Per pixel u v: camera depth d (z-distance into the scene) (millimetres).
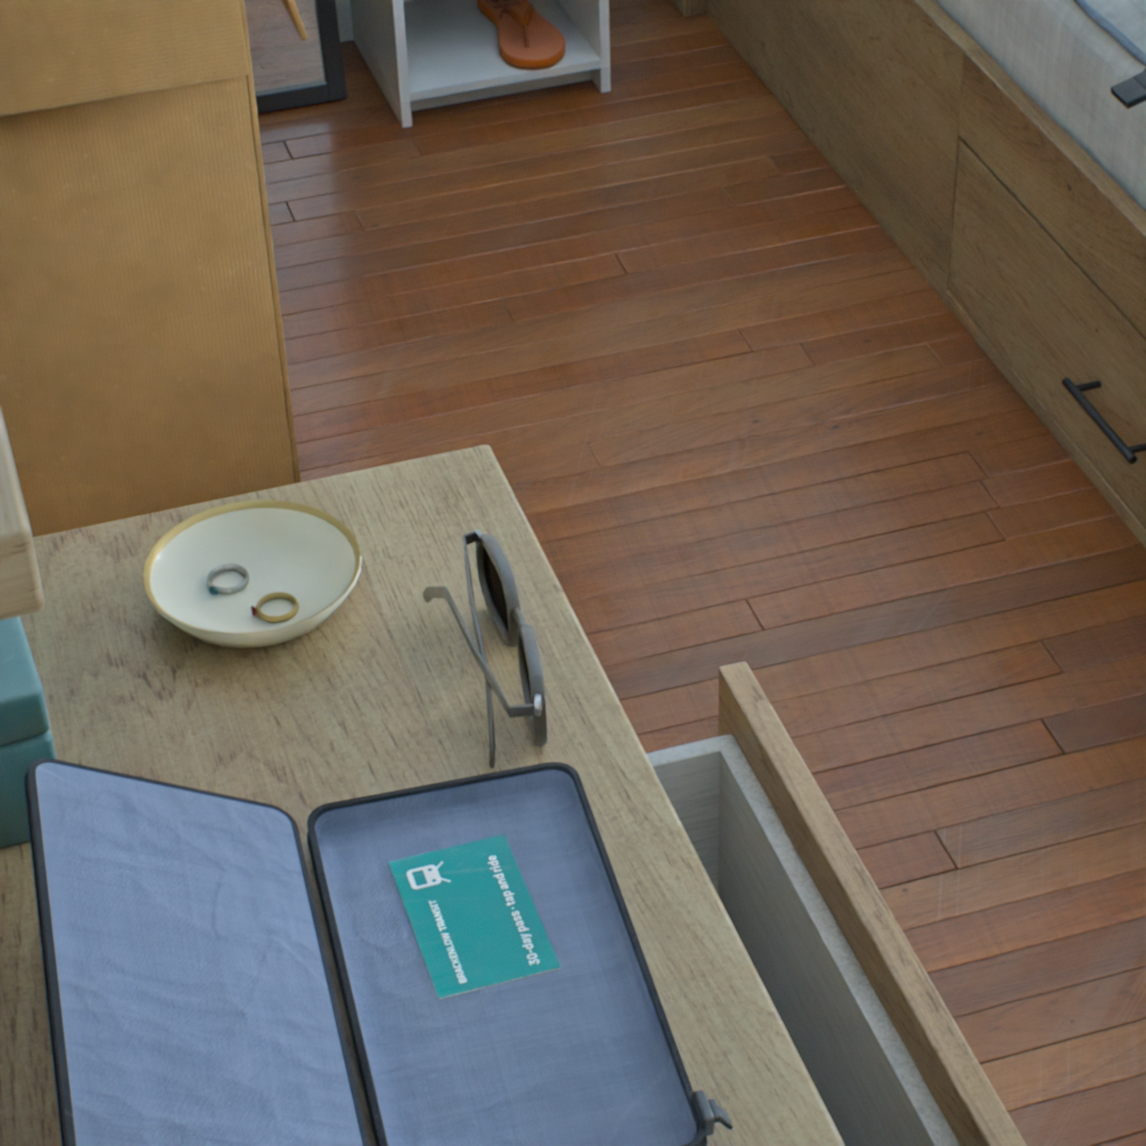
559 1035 1044
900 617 2763
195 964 1019
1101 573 2813
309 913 1078
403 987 1068
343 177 3565
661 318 3253
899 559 2843
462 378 3157
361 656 1244
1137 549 2845
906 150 3273
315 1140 970
